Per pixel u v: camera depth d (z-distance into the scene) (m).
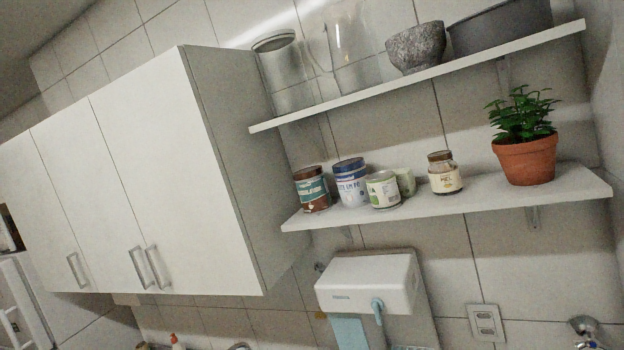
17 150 1.201
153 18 1.153
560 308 0.808
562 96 0.697
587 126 0.691
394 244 0.966
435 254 0.917
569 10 0.656
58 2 1.190
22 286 1.431
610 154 0.631
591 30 0.594
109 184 0.994
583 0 0.600
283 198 0.985
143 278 0.999
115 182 0.977
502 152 0.655
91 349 1.611
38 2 1.152
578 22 0.508
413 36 0.658
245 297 1.326
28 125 2.322
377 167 0.926
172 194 0.874
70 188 1.104
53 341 1.498
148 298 1.662
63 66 1.463
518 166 0.644
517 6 0.548
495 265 0.851
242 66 0.934
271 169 0.959
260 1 0.952
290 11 0.919
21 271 1.447
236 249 0.819
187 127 0.783
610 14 0.513
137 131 0.869
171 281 0.983
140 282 1.063
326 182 0.924
